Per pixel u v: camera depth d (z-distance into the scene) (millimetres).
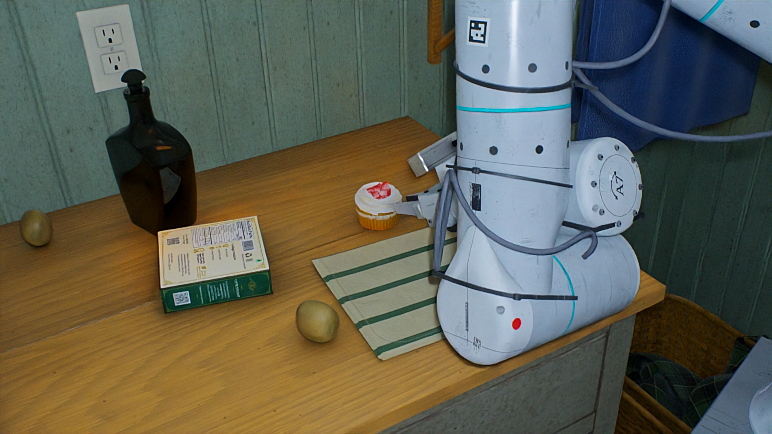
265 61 1183
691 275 1991
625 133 1161
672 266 2045
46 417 767
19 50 999
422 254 983
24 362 837
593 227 724
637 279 788
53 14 1000
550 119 657
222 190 1153
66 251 1022
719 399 849
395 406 767
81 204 1128
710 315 1849
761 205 1743
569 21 656
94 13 1020
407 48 1307
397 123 1340
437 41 1307
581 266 739
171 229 992
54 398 789
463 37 665
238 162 1229
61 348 855
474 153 676
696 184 1890
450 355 829
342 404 771
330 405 770
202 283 895
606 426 1045
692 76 1169
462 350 718
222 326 880
